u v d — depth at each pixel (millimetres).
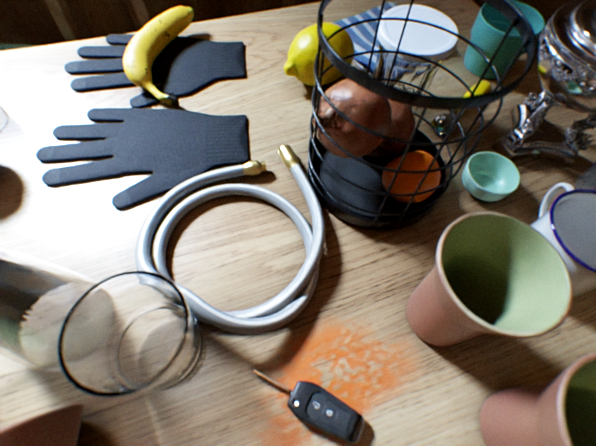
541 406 215
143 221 370
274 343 317
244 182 400
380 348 319
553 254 237
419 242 374
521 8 485
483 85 485
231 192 382
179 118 433
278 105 463
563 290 226
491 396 293
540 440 216
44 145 411
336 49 432
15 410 282
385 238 375
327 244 368
